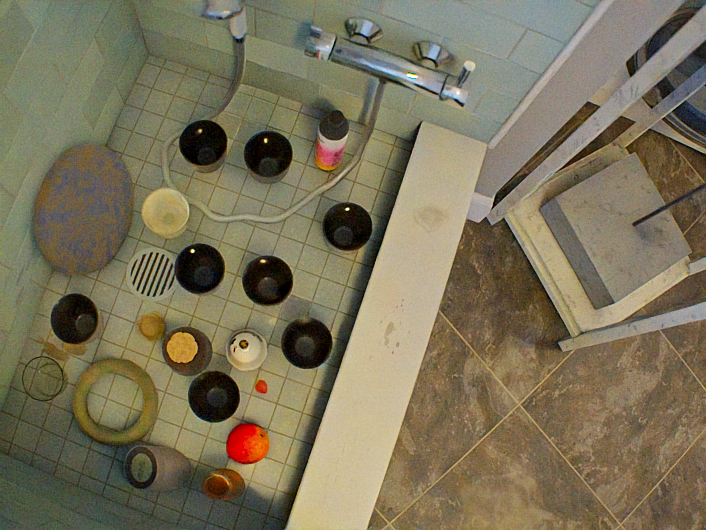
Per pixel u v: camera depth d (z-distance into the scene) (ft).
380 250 4.095
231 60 4.302
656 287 5.145
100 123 4.178
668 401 5.491
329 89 4.279
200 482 4.077
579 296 5.063
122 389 4.134
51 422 4.046
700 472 5.402
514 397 5.368
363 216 4.246
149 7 3.922
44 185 3.608
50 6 2.958
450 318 5.436
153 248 4.315
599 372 5.476
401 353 3.988
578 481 5.289
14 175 3.258
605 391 5.451
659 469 5.372
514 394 5.372
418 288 4.070
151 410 4.048
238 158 4.486
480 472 5.229
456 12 3.088
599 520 5.243
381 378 3.950
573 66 3.217
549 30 2.966
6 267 3.527
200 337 4.023
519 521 5.184
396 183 4.561
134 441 4.030
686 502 5.340
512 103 3.703
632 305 5.095
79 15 3.301
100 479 4.014
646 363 5.533
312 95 4.436
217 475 3.852
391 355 3.980
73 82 3.556
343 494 3.804
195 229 4.369
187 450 4.106
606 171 4.921
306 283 4.376
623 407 5.441
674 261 4.846
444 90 3.390
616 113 3.364
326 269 4.406
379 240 4.476
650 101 4.950
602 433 5.382
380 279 4.058
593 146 5.858
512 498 5.214
